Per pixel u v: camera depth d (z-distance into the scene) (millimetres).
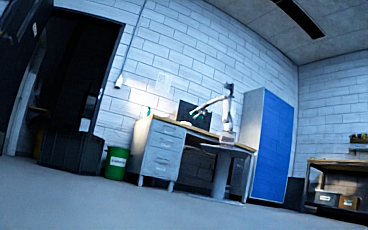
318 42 3055
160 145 2241
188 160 3111
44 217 392
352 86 2882
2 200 416
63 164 2093
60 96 5626
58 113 5655
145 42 2726
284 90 3950
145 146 2185
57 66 5263
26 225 316
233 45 3344
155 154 2226
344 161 2486
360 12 1715
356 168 2597
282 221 1226
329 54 3236
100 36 5881
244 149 2721
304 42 3267
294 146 4147
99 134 2602
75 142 2088
